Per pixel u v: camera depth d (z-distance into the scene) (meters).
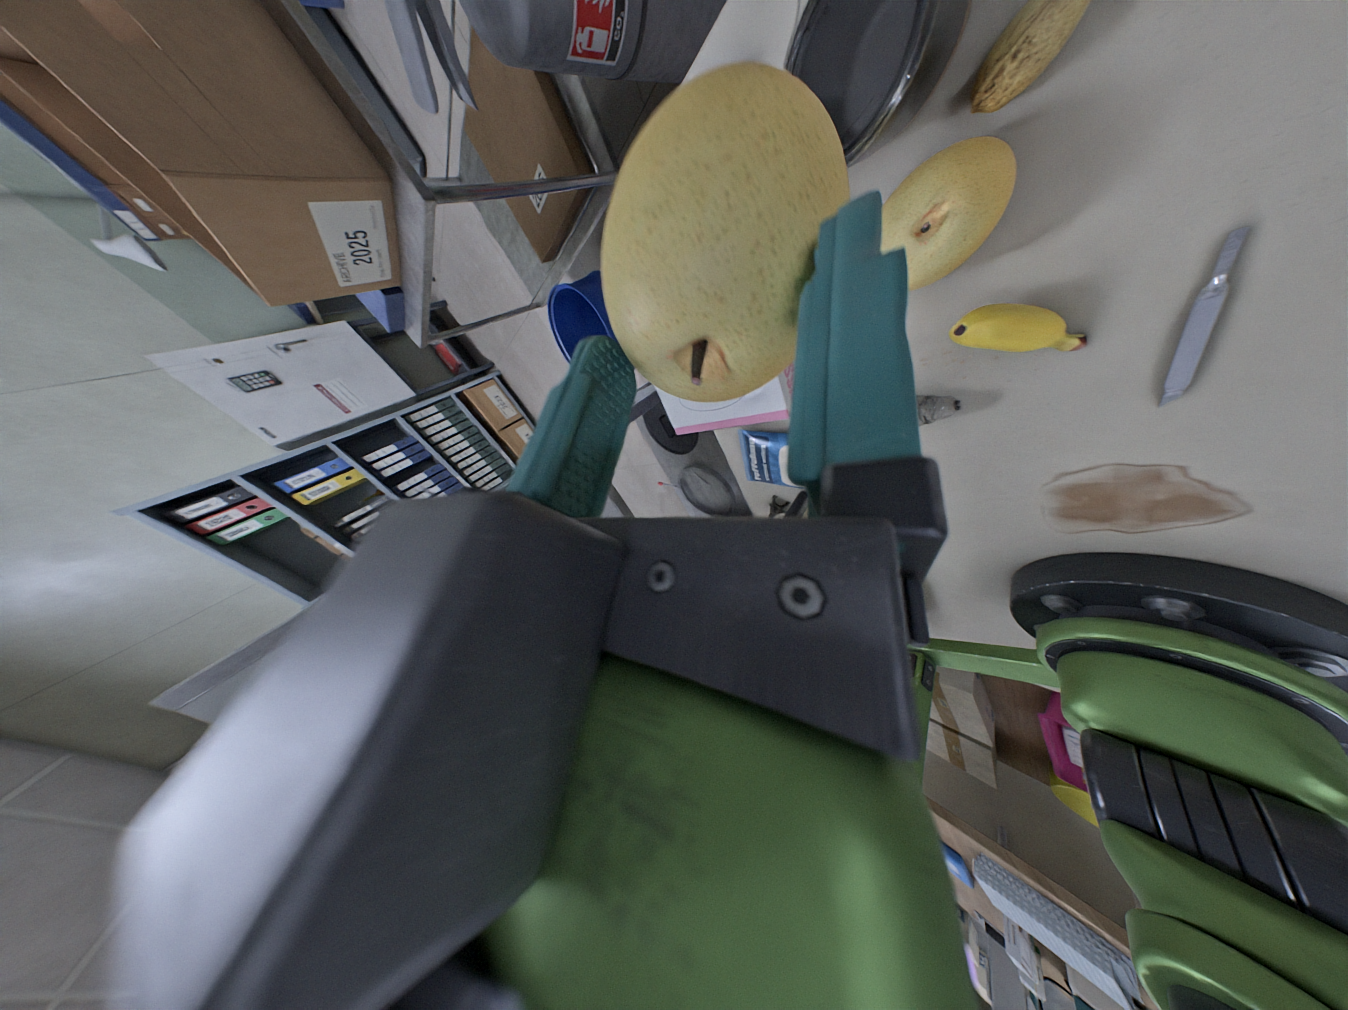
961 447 0.386
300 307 2.161
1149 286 0.264
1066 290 0.282
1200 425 0.293
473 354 2.900
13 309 1.877
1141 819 0.280
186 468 2.097
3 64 0.674
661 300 0.083
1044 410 0.330
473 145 1.098
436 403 2.704
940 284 0.315
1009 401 0.339
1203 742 0.297
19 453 1.869
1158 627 0.330
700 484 1.554
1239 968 0.223
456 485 2.615
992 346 0.292
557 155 0.933
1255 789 0.281
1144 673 0.322
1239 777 0.287
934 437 0.395
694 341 0.092
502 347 2.474
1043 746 1.364
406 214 0.696
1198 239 0.247
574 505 0.101
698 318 0.084
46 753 1.916
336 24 1.551
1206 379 0.278
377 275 0.858
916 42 0.191
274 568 2.188
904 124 0.248
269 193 0.583
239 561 1.988
